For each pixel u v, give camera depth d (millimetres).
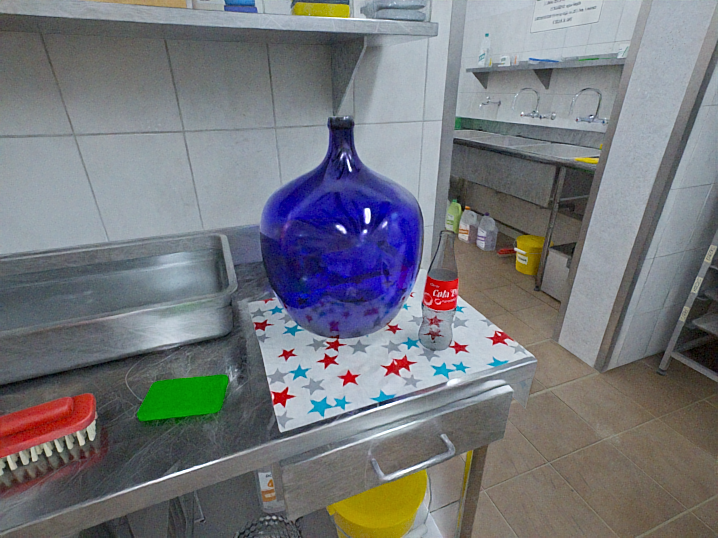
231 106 859
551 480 1417
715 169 1603
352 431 546
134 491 449
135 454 487
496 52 3432
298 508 544
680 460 1496
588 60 2443
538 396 1788
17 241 815
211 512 1119
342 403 557
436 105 1038
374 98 968
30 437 468
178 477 464
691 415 1694
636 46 1543
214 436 509
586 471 1450
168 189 879
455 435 616
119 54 754
